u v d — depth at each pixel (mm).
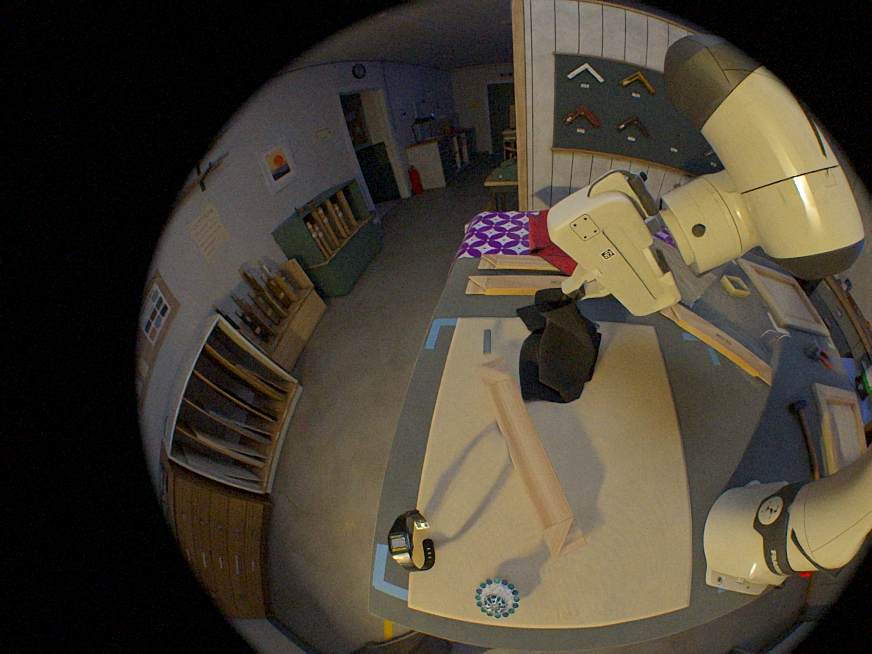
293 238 1250
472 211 2647
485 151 4902
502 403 330
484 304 461
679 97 63
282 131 669
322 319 1750
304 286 1563
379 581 215
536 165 1135
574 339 337
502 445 319
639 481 286
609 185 143
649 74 497
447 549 247
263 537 751
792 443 282
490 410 346
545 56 521
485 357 394
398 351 1520
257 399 1219
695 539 236
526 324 411
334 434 1212
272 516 878
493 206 1545
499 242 584
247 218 834
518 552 247
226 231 671
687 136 767
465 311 452
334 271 1675
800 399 326
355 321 1699
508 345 405
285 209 1203
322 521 932
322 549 844
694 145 801
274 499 943
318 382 1406
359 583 779
